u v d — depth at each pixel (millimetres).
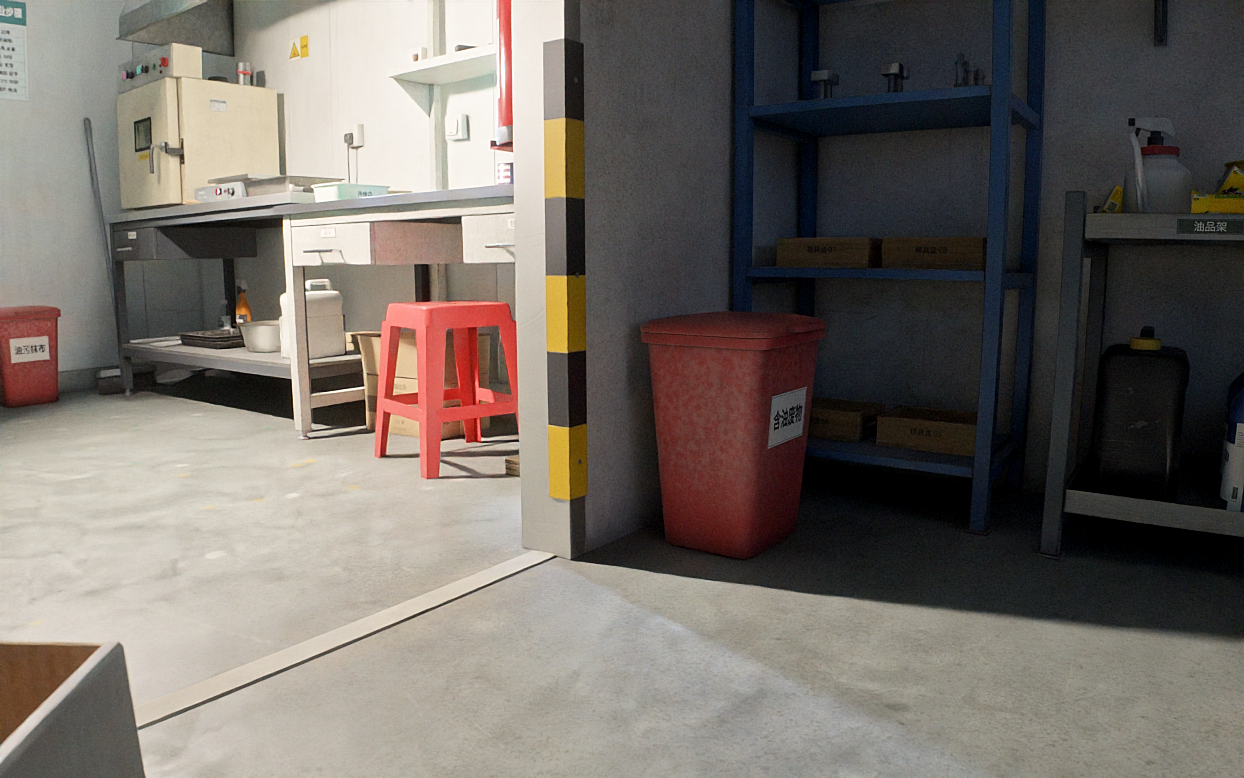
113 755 563
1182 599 1389
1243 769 893
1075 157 1927
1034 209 1961
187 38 3695
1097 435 1662
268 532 1810
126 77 3423
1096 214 1492
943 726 1032
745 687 1148
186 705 1072
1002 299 1698
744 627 1341
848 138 2248
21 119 3520
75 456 2510
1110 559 1598
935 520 1876
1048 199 1977
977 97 1668
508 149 1789
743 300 2033
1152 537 1718
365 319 3544
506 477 2285
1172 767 911
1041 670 1166
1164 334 1866
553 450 1633
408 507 2005
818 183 2317
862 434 2042
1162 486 1593
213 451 2591
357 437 2803
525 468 1687
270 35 3701
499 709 1093
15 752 446
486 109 2991
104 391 3671
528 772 953
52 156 3651
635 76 1677
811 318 1709
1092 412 1946
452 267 3196
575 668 1208
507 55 1687
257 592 1475
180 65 3264
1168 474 1585
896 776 931
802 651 1253
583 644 1285
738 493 1611
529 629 1339
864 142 2224
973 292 2115
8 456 2501
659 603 1440
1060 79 1919
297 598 1452
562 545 1658
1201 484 1749
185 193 3357
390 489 2164
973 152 2064
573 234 1560
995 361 1711
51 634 1273
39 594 1431
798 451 1744
